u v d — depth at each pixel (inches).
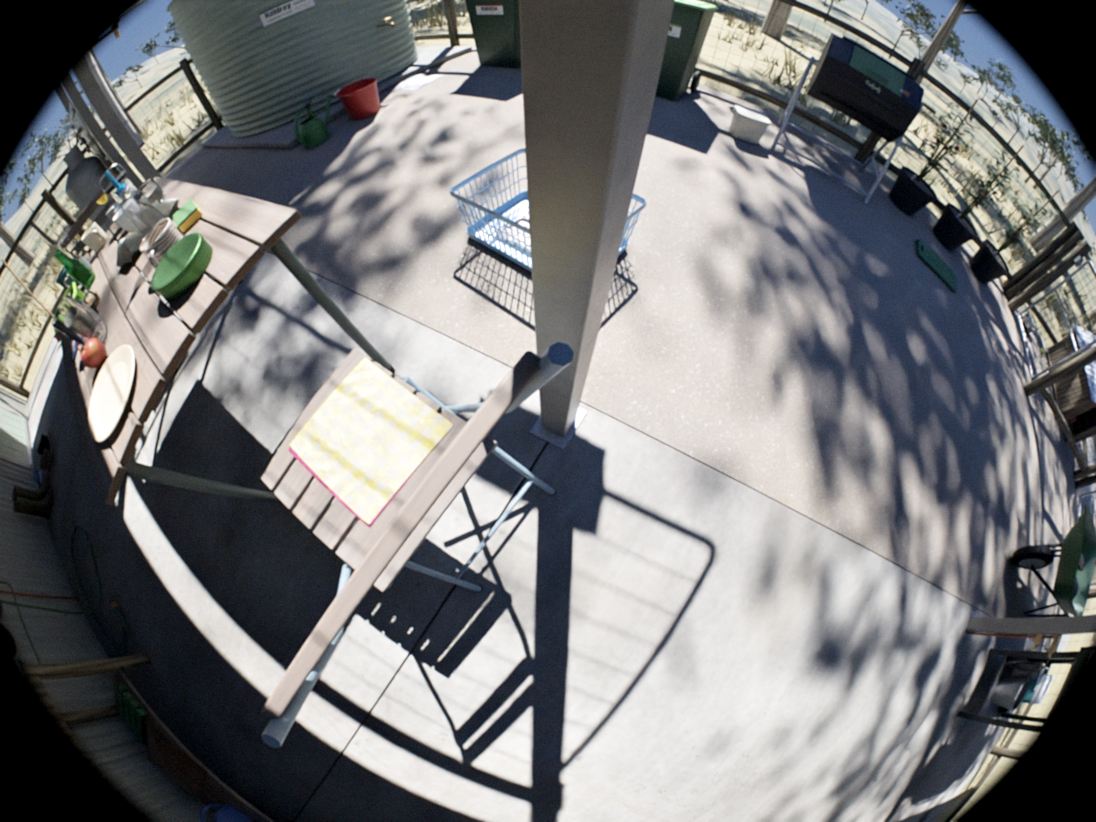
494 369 46.35
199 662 30.49
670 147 63.93
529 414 44.54
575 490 41.73
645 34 5.30
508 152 61.80
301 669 7.46
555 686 34.11
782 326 49.37
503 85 74.86
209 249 17.71
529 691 33.85
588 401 45.17
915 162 83.98
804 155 63.74
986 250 51.39
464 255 52.41
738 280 51.84
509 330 48.19
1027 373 49.95
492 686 33.97
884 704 28.87
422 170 60.22
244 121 64.26
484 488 41.68
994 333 53.16
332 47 54.03
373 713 31.61
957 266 60.01
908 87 30.13
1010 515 37.64
